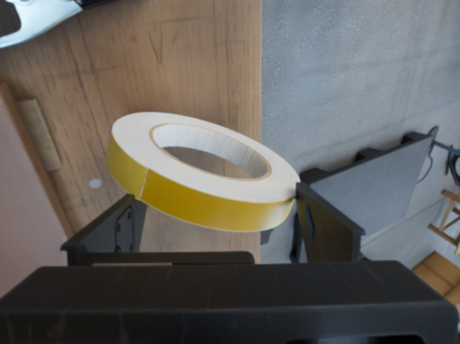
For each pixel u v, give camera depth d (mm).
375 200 2072
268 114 1424
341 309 57
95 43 181
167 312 56
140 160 133
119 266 73
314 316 57
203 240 305
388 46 1633
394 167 1998
